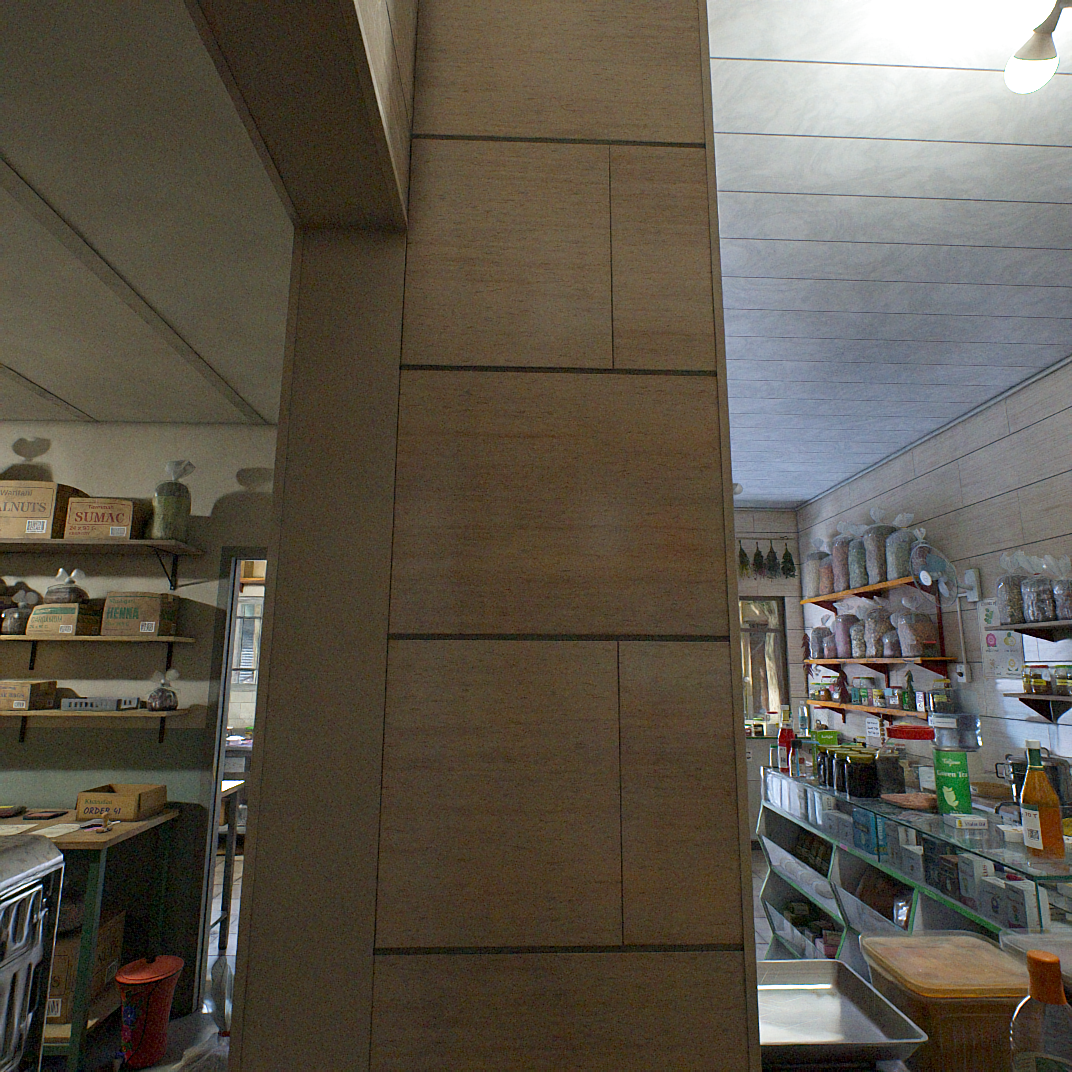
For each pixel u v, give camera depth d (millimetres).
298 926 694
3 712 3001
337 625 753
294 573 762
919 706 4415
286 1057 671
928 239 2505
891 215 2373
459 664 750
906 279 2766
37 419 3464
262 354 2726
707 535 789
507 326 828
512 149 876
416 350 818
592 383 819
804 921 3043
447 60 898
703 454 807
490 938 699
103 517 3123
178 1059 2650
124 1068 2586
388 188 769
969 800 2119
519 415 807
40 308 2375
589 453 802
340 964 689
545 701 746
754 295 2895
